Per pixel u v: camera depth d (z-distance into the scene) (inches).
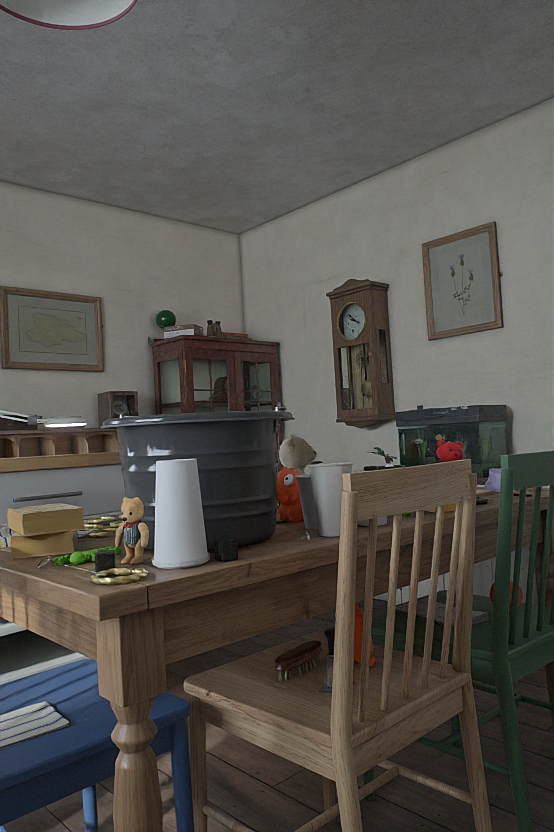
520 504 54.75
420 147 131.59
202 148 126.53
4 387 133.63
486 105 116.00
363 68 102.09
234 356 156.95
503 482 53.47
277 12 87.56
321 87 106.93
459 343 129.07
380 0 86.32
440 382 132.43
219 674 52.84
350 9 87.79
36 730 43.89
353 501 39.77
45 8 62.78
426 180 134.46
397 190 139.98
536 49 99.60
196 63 98.21
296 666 50.98
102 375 148.87
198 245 170.42
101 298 150.14
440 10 89.07
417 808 63.03
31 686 52.54
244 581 39.06
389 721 43.18
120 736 35.59
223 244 176.23
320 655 56.05
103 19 63.10
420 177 135.55
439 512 46.67
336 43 95.20
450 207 130.29
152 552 45.17
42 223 141.80
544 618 63.09
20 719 45.87
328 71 102.37
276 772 71.36
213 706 50.01
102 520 63.37
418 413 121.38
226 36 92.10
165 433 43.56
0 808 38.08
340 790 40.11
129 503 41.26
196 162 132.65
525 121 118.45
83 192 144.74
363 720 42.47
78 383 144.74
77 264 146.69
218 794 67.56
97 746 41.92
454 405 130.06
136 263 157.20
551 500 58.14
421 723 46.32
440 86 108.72
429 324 133.27
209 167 135.40
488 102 114.97
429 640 47.28
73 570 40.06
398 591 124.36
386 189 142.19
